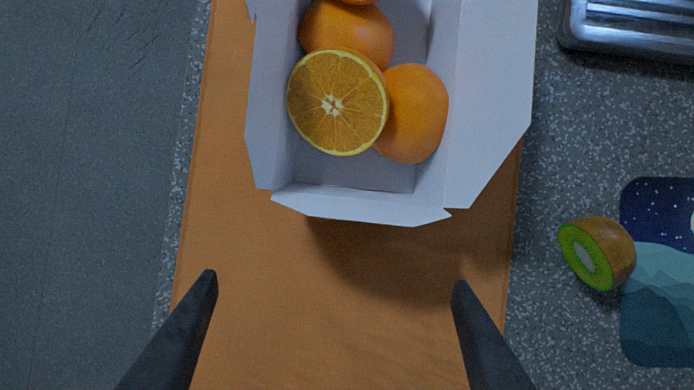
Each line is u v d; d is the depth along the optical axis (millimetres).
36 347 1216
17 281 1220
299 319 352
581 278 354
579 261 345
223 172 353
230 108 355
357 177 357
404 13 364
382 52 317
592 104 370
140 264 1237
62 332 1221
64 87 1244
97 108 1246
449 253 359
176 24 1265
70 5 1253
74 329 1223
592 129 369
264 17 252
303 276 353
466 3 297
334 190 327
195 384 347
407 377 354
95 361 1222
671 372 365
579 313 363
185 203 351
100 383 1221
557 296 363
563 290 364
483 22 277
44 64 1244
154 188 1246
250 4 232
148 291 1235
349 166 357
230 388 348
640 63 373
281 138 304
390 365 354
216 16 357
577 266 351
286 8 287
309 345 352
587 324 363
